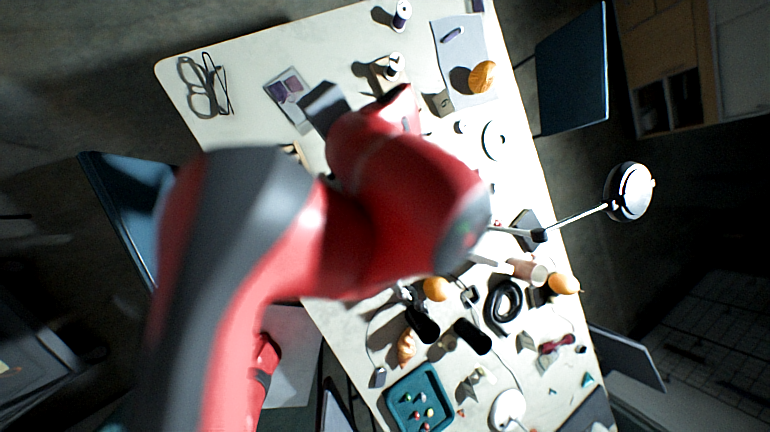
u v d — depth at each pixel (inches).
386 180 5.06
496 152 25.97
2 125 33.74
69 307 37.96
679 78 63.65
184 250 2.97
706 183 97.90
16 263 34.54
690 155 91.96
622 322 88.21
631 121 74.80
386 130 6.56
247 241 3.17
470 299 28.37
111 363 40.40
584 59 27.58
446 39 22.55
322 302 21.79
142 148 38.94
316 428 21.91
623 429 77.69
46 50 34.40
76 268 37.77
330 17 19.66
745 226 95.30
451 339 26.05
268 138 19.06
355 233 5.35
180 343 2.77
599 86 26.95
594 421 36.78
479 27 24.12
